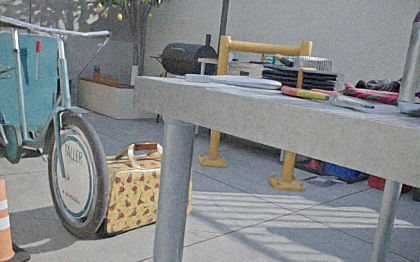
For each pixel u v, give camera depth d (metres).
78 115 1.892
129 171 1.882
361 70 3.917
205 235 2.029
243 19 4.977
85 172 1.744
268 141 0.362
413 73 0.363
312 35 4.289
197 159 3.544
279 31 4.595
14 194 2.292
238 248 1.926
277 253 1.918
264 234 2.119
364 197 2.962
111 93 5.228
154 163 2.040
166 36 6.105
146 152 3.595
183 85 0.444
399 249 2.115
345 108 0.363
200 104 0.425
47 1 5.372
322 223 2.364
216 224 2.180
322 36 4.204
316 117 0.325
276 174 3.333
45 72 2.722
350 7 3.967
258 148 4.297
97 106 5.515
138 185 1.930
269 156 3.972
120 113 5.189
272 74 0.579
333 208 2.645
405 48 3.611
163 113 0.473
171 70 5.016
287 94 0.453
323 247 2.039
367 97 0.520
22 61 2.607
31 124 2.730
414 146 0.272
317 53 4.256
